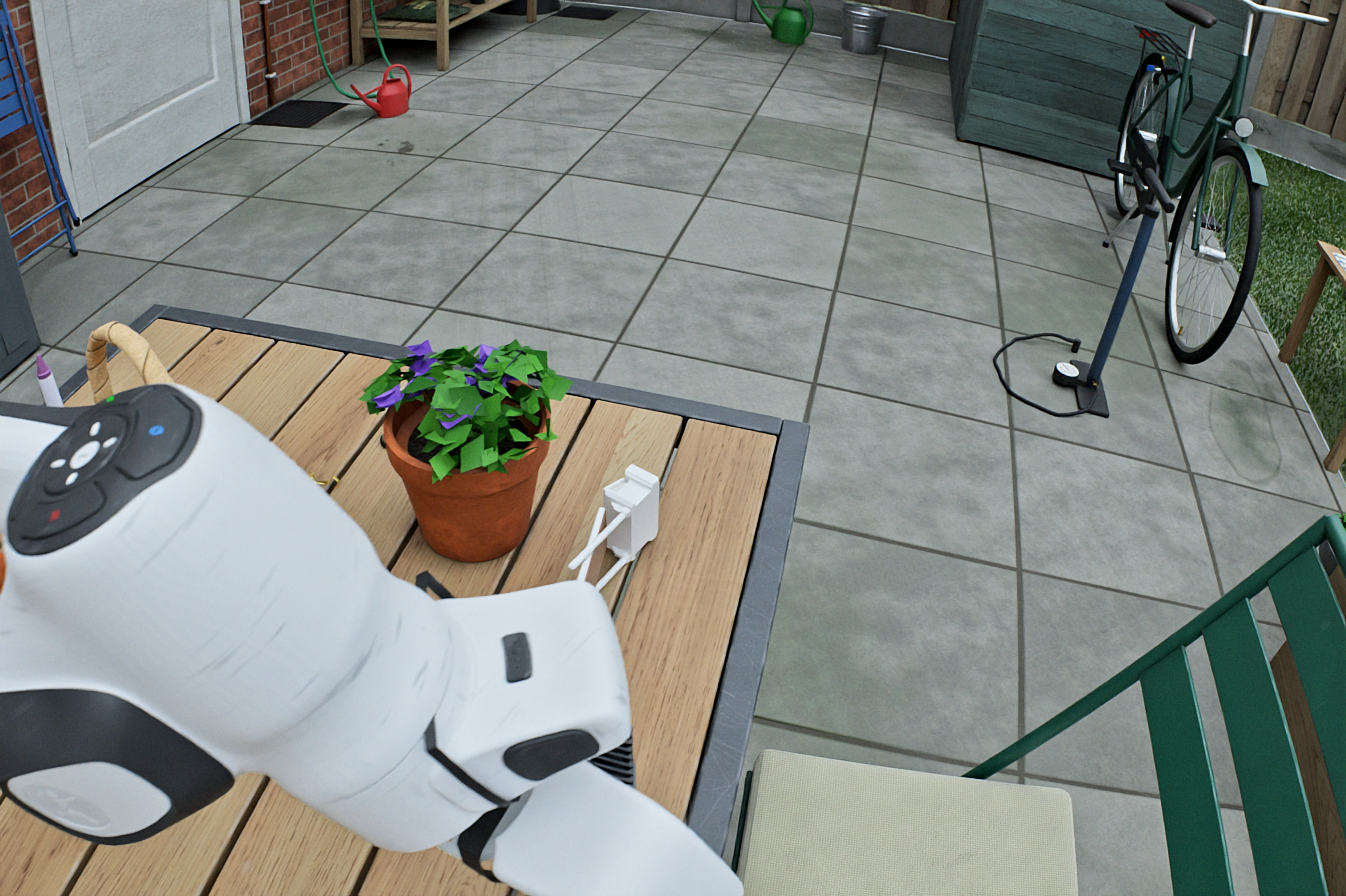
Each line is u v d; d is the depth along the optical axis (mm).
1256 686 636
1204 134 2546
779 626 1667
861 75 4639
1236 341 2740
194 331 965
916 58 5143
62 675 231
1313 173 4722
